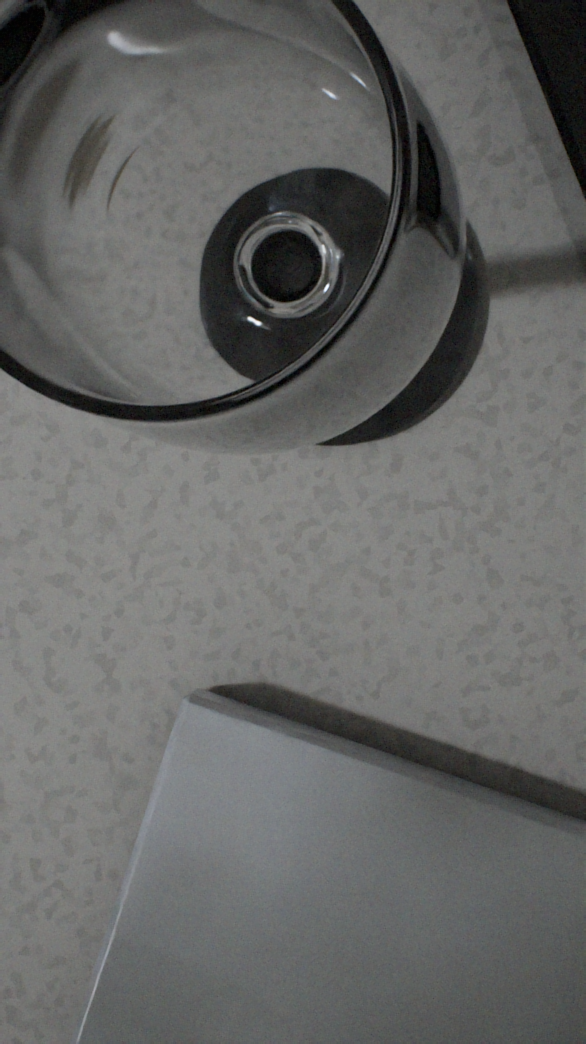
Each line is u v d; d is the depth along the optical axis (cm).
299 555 43.7
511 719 43.4
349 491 43.6
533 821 42.1
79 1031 43.1
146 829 42.8
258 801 42.6
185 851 42.7
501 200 43.1
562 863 42.0
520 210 43.0
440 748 43.6
